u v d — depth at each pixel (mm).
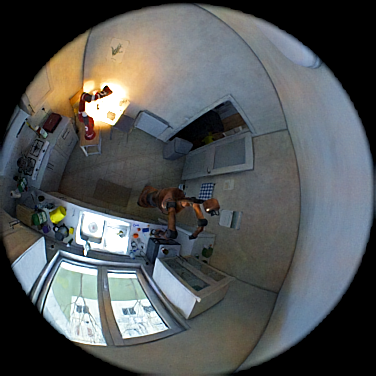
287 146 1190
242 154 1738
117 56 497
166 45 470
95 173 1755
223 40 318
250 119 1407
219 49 459
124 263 1142
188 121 1875
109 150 1921
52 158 756
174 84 1114
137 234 1432
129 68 771
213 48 464
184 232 1721
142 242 1523
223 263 1538
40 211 553
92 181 1718
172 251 1531
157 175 2666
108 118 1262
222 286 677
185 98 1361
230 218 1759
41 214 519
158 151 2677
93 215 1103
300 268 359
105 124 1786
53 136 633
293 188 1047
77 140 1405
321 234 215
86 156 1603
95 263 892
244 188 1715
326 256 114
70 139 1079
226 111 2762
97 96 710
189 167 2934
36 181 513
